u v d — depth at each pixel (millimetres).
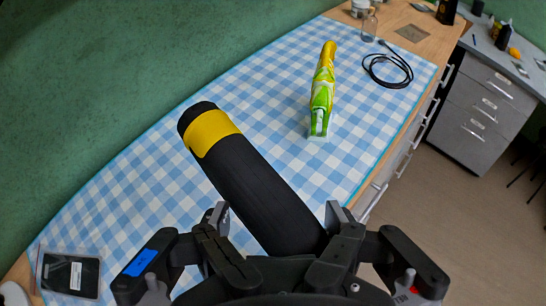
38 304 295
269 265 110
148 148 495
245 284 85
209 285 95
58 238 380
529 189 1336
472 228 1257
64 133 369
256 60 635
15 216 324
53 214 408
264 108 537
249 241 383
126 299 81
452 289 1076
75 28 297
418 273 95
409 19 768
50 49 279
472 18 1153
